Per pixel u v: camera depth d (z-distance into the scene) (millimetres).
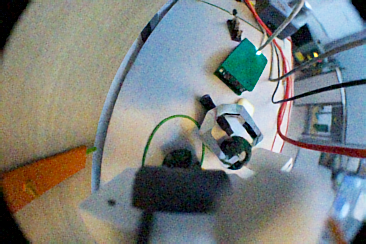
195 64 233
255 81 207
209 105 212
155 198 51
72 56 55
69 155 76
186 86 232
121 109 211
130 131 216
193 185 67
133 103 215
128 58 270
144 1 100
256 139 177
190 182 69
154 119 223
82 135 111
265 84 268
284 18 177
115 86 270
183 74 230
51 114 52
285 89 285
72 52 53
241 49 200
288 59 292
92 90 110
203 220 51
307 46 815
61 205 55
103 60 106
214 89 242
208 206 58
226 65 195
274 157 193
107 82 137
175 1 303
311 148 114
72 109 82
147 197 51
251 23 260
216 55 241
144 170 74
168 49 222
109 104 273
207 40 236
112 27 86
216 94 243
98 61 97
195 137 238
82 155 102
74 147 96
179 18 222
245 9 257
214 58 240
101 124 259
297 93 1120
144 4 106
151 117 222
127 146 215
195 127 238
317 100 810
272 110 274
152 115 222
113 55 121
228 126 194
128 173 101
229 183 69
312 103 897
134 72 212
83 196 115
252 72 205
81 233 77
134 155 218
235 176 115
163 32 218
